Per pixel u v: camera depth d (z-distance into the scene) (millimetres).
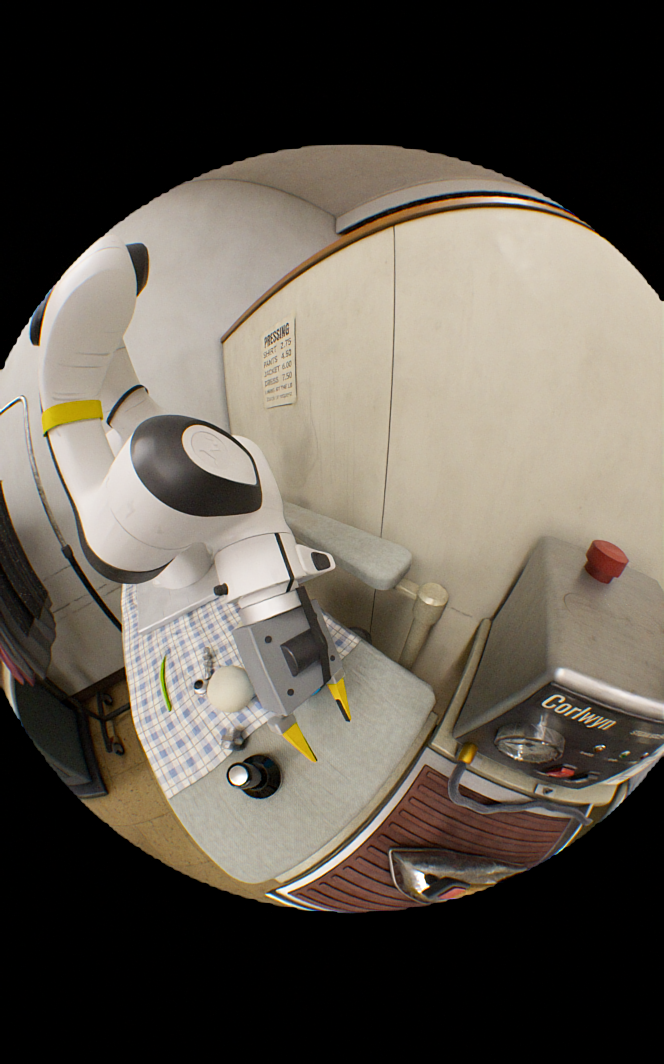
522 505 296
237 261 543
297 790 146
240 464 149
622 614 107
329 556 253
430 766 182
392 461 439
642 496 151
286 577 173
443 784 153
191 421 111
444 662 550
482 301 200
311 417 549
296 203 427
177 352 620
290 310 436
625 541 185
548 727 92
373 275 273
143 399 243
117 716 543
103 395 179
